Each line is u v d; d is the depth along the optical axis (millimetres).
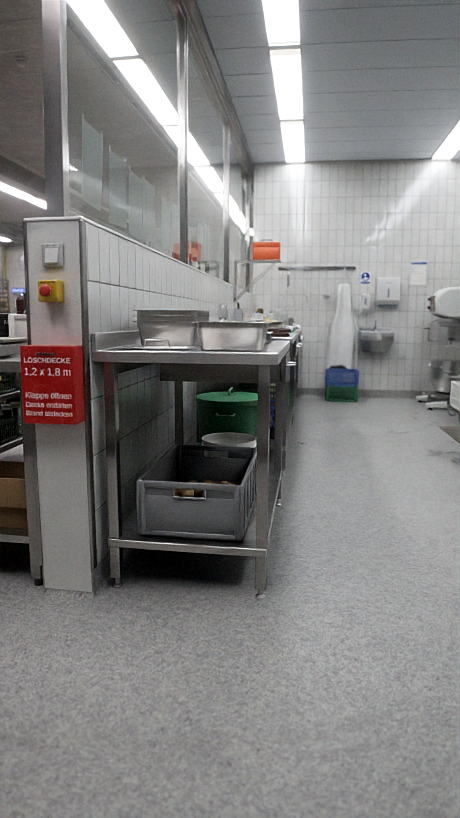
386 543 2454
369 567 2213
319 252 6949
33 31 4141
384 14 3434
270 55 4000
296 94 4732
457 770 1182
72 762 1204
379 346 6750
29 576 2108
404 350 6981
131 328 2301
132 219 2553
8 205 10710
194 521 1982
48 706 1386
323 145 6166
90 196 2067
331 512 2855
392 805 1095
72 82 5093
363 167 6717
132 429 2352
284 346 2247
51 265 1781
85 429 1857
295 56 4026
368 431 4959
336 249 6913
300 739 1284
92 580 1949
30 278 1810
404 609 1883
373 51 3937
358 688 1469
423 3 3292
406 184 6675
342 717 1358
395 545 2431
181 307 3189
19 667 1544
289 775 1176
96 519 1968
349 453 4132
